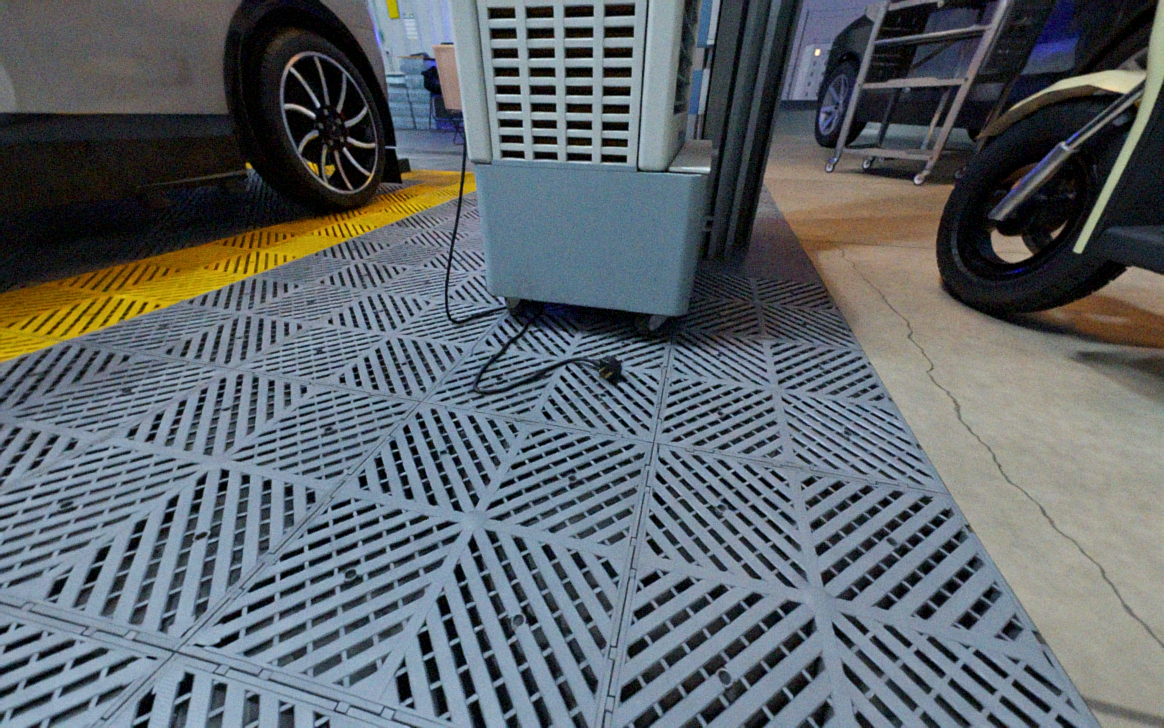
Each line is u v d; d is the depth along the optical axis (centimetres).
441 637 41.4
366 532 51.2
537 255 85.7
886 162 354.0
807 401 74.1
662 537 51.0
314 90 176.0
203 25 130.9
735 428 72.6
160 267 126.3
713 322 99.9
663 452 63.2
